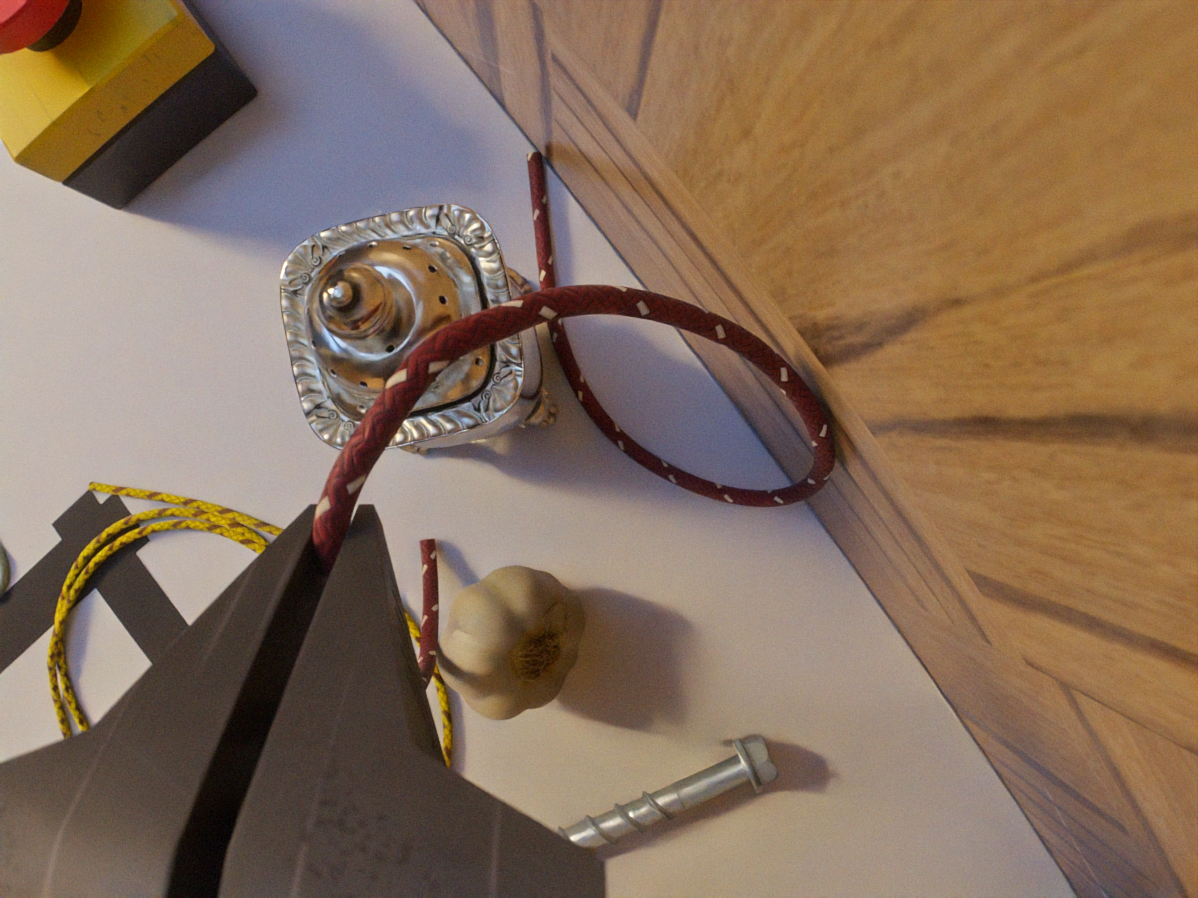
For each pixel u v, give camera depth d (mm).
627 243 210
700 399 230
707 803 234
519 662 195
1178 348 54
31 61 165
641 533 230
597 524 230
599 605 230
